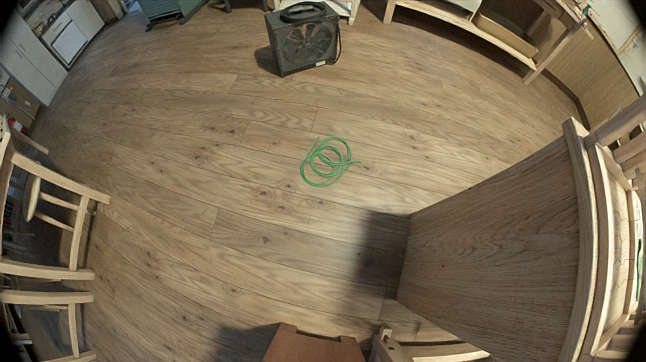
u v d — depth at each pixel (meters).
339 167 0.834
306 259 0.728
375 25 1.176
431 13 0.992
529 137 0.948
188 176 0.814
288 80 0.982
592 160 0.120
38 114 1.015
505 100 1.030
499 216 0.309
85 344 0.434
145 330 0.572
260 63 1.024
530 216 0.229
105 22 1.475
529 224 0.227
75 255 0.503
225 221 0.761
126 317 0.576
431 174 0.842
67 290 0.534
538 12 0.739
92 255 0.650
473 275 0.334
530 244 0.214
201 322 0.624
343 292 0.692
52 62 0.872
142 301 0.620
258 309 0.661
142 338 0.554
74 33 1.008
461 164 0.863
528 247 0.216
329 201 0.798
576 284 0.101
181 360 0.549
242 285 0.687
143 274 0.662
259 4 1.267
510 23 0.958
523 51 0.935
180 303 0.641
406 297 0.601
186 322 0.617
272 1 1.280
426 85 1.007
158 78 1.015
